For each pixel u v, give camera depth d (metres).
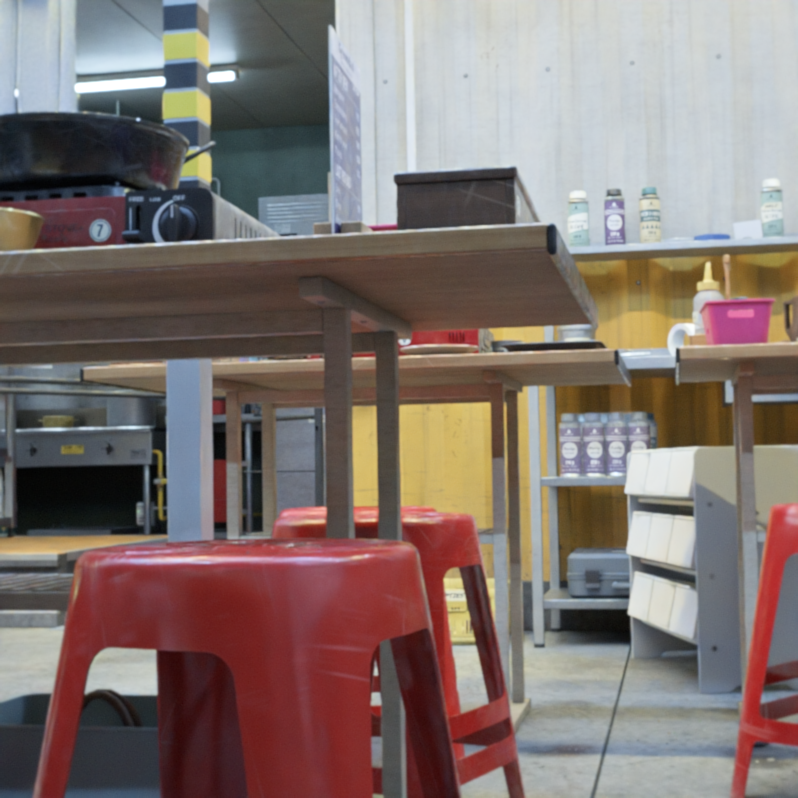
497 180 1.262
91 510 8.044
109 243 1.477
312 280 1.338
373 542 1.252
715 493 3.168
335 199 1.330
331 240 1.238
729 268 2.807
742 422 2.602
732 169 4.409
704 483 3.168
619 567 4.006
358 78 1.464
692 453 3.208
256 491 7.847
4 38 5.076
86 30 6.164
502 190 1.261
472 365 2.522
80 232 1.484
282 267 1.277
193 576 1.048
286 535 1.916
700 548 3.158
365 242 1.231
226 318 1.454
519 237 1.203
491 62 4.613
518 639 2.914
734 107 4.423
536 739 2.642
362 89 4.651
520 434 4.538
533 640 4.186
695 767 2.370
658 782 2.262
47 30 5.063
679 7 4.506
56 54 5.001
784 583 3.170
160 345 1.733
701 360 2.471
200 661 1.337
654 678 3.385
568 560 4.050
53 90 4.993
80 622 1.099
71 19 4.996
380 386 1.670
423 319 1.731
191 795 1.350
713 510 3.166
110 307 1.553
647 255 4.334
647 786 2.235
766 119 4.431
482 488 4.518
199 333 1.459
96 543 5.489
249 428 7.263
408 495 4.576
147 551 1.148
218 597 1.041
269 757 1.014
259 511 7.838
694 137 4.464
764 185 4.237
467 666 3.651
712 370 2.730
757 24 4.452
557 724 2.795
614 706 3.011
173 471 2.248
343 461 1.418
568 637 4.246
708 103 4.435
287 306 1.573
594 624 4.423
